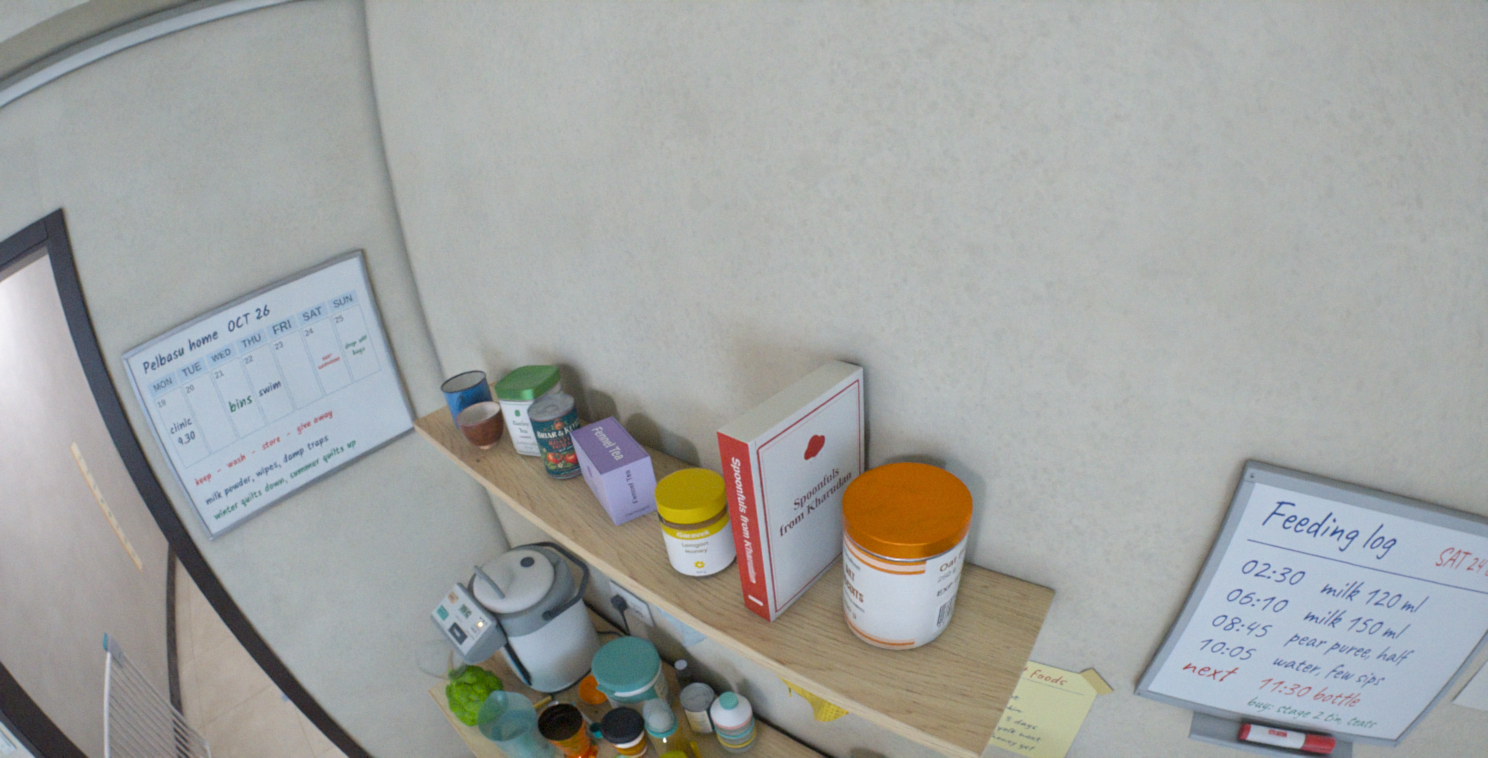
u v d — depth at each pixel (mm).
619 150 608
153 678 1442
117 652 1066
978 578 496
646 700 946
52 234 512
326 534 1151
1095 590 427
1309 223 216
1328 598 246
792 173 480
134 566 1897
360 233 1121
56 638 805
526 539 1450
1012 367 417
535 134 699
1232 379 292
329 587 1161
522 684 1091
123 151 619
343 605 1194
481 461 825
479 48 710
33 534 935
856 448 522
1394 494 198
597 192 662
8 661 453
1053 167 334
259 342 965
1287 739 263
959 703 374
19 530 835
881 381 509
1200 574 340
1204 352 303
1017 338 405
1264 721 299
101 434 2129
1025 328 397
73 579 1139
